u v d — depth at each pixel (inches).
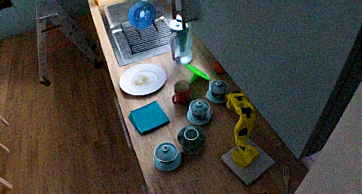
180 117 49.50
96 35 139.67
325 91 13.29
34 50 135.18
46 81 111.41
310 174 12.42
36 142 92.34
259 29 17.30
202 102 47.37
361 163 8.98
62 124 97.50
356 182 9.48
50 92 110.65
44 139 93.06
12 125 98.93
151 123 48.53
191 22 29.51
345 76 12.34
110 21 87.65
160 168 41.76
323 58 12.68
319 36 12.45
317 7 11.92
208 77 55.77
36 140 92.98
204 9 24.84
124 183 79.17
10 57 132.87
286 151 42.62
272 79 17.83
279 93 17.55
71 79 115.55
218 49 24.91
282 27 14.96
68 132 94.60
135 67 59.70
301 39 13.77
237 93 40.25
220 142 44.97
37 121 99.48
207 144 44.89
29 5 139.13
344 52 11.29
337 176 10.50
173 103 50.10
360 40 10.70
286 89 16.63
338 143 9.91
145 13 69.08
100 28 74.71
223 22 22.01
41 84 114.91
